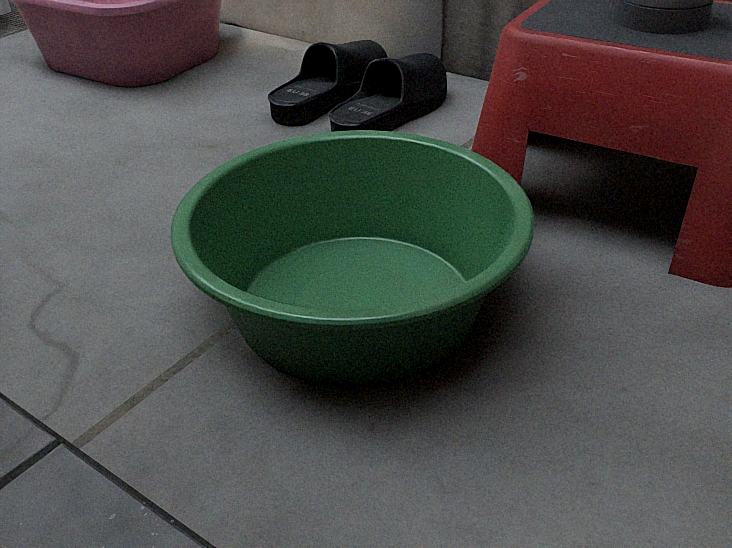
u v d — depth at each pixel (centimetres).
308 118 111.5
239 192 76.6
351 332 58.5
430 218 81.2
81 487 57.4
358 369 63.1
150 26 119.6
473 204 76.0
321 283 78.0
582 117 76.6
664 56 70.7
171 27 123.6
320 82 117.7
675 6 73.6
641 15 75.4
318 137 80.8
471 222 76.5
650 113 72.9
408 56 115.8
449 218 79.3
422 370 66.4
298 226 82.8
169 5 121.0
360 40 123.6
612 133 75.7
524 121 80.2
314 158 81.1
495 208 72.4
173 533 53.8
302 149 80.3
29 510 55.8
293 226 82.4
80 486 57.5
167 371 67.9
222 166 75.7
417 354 63.5
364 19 131.9
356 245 83.8
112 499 56.4
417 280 78.0
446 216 79.6
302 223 82.9
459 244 78.5
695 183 73.3
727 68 68.1
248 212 77.9
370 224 84.4
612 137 75.8
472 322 68.3
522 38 77.1
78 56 126.4
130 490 57.1
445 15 122.8
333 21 136.3
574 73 75.3
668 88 71.1
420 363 65.1
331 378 64.5
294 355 63.0
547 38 75.9
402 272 79.3
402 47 130.1
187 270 61.0
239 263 76.7
